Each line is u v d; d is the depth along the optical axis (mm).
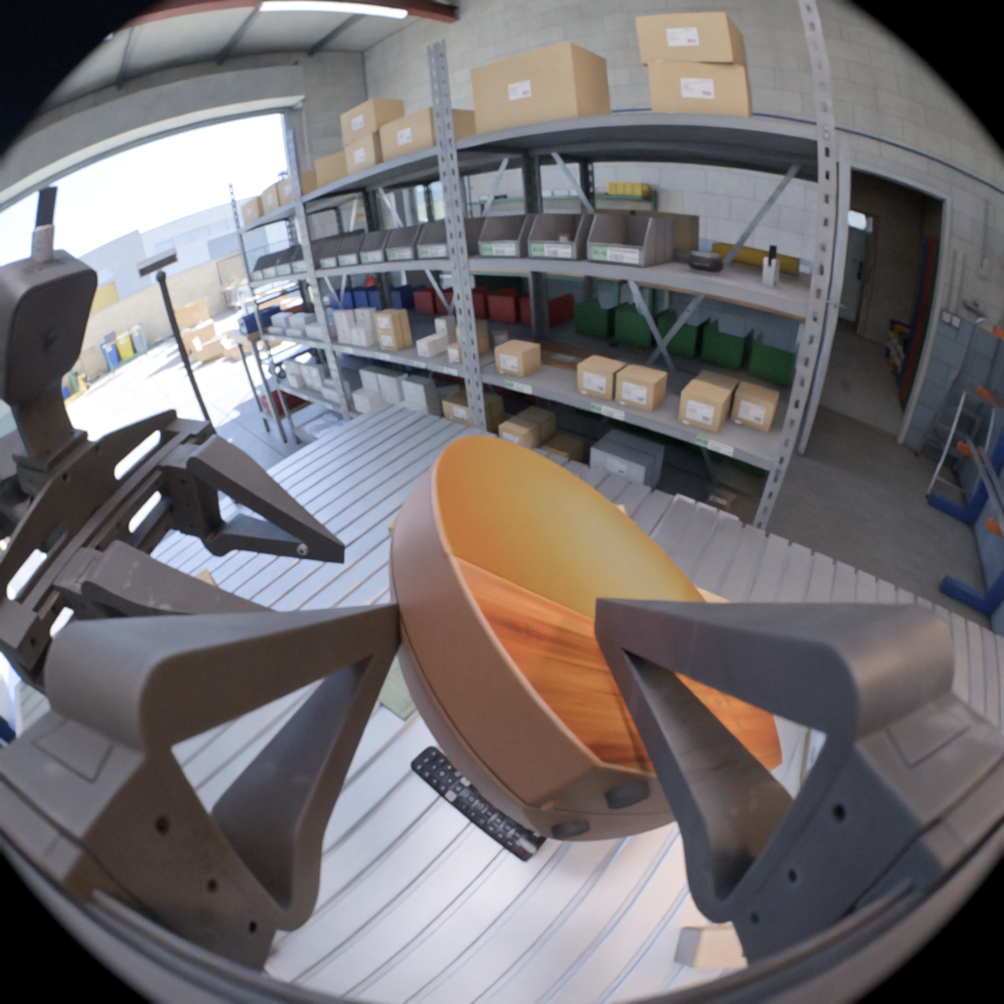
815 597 560
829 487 2124
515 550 115
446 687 87
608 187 2801
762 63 1471
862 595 542
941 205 2167
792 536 1860
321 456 1019
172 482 149
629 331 1514
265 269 2016
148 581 96
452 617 88
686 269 882
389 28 2636
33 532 83
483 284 3708
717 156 992
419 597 97
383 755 450
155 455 148
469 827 387
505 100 775
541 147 1108
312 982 207
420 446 1002
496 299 1824
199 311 7016
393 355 1637
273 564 724
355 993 210
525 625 91
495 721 79
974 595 1217
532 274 1434
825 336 2033
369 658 83
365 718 77
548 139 969
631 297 3513
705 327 1316
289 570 720
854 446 2452
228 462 152
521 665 79
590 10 1818
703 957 186
